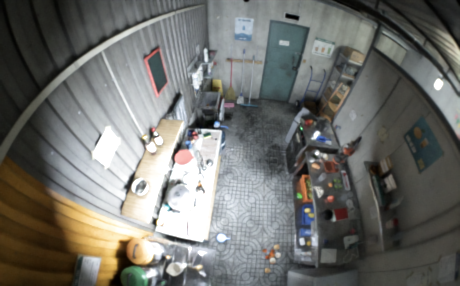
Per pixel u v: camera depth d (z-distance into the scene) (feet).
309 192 7.346
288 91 11.910
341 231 4.166
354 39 6.789
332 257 3.674
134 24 2.596
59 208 1.439
